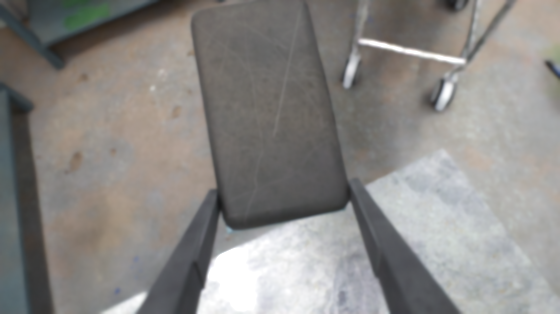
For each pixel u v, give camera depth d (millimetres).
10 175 1136
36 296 1106
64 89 1493
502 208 1086
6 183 1124
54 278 1127
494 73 1313
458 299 302
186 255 108
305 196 140
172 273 101
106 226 1190
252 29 150
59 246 1175
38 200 1262
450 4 1492
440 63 1358
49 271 1139
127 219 1194
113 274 1114
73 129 1391
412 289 87
